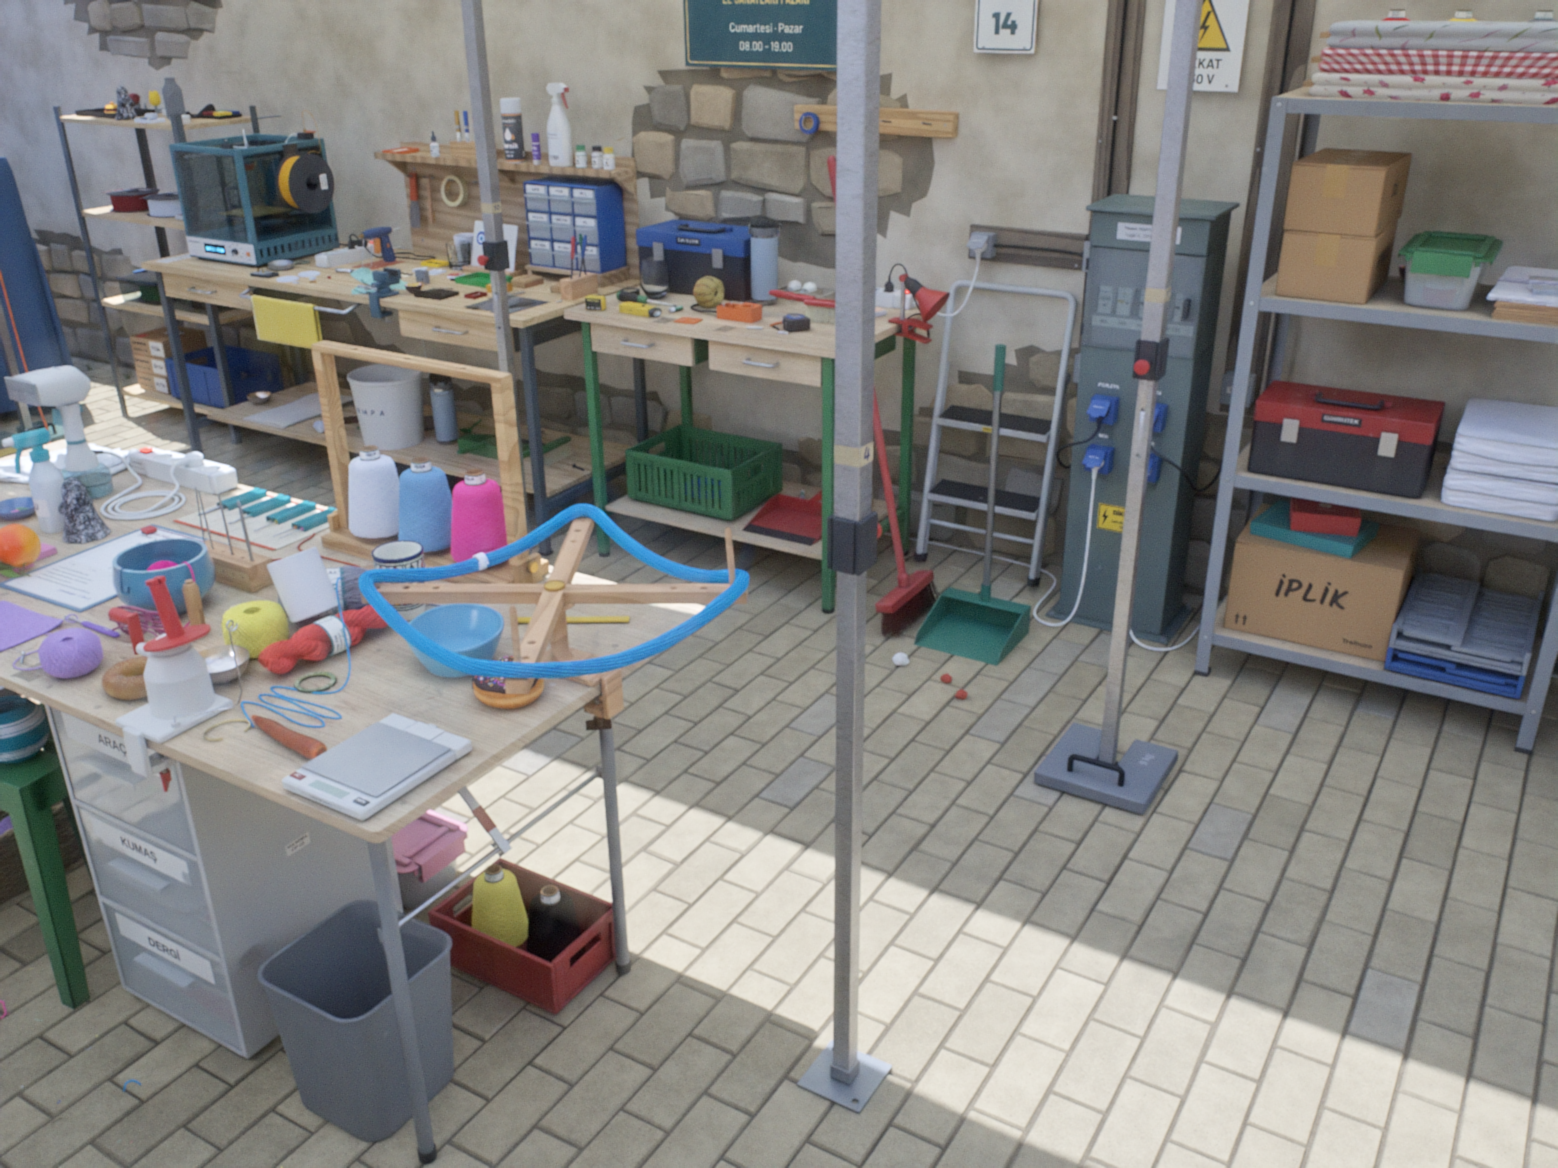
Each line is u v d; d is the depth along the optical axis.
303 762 1.829
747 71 4.155
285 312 4.447
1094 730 3.253
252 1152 2.168
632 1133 2.194
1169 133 2.533
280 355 5.840
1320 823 2.959
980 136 3.849
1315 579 3.369
